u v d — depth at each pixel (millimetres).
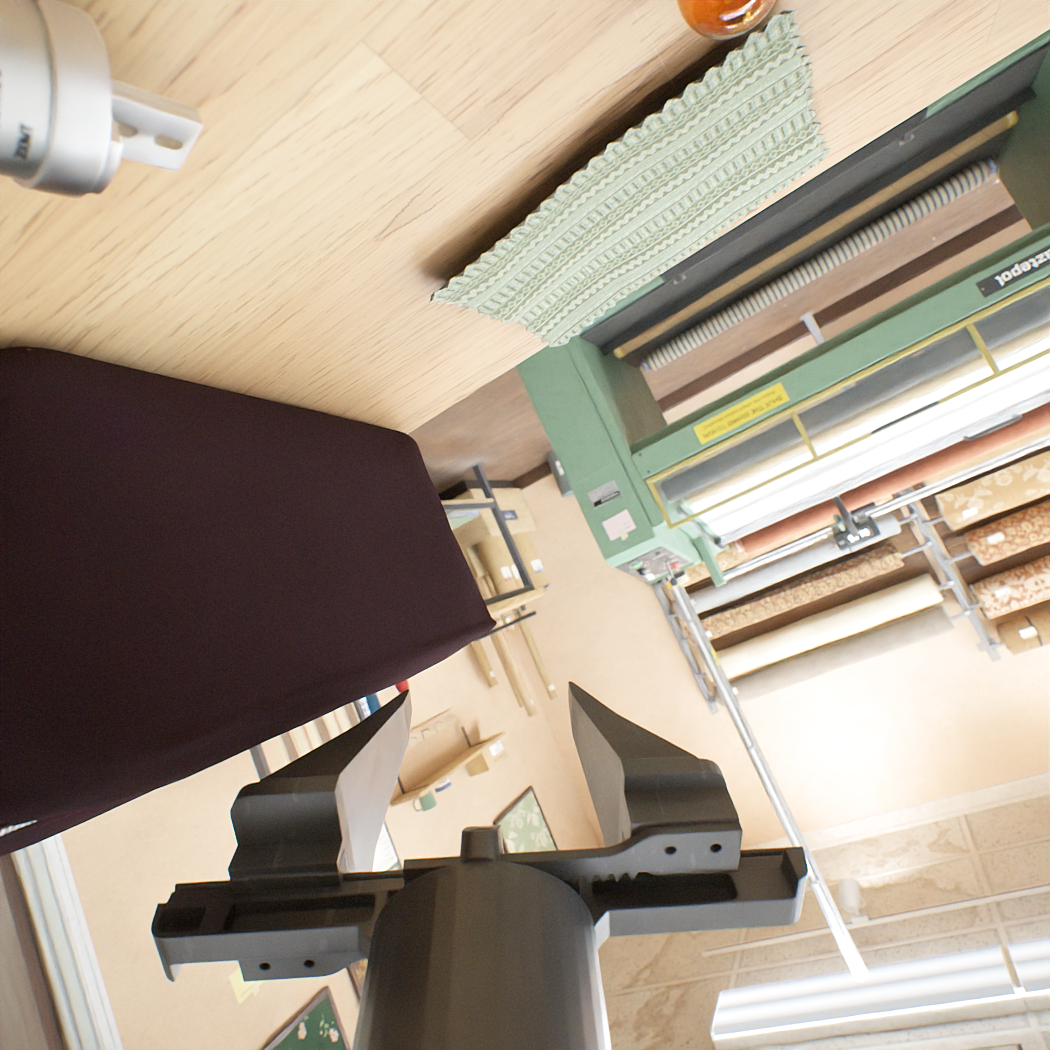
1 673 158
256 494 216
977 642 3845
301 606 211
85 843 2224
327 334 243
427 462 3690
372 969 153
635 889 185
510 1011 132
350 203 184
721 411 2182
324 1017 2606
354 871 199
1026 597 3563
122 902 2237
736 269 2444
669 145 214
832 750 4172
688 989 3366
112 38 120
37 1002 2069
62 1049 2068
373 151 170
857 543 2435
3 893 2127
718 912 177
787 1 181
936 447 2441
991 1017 2452
